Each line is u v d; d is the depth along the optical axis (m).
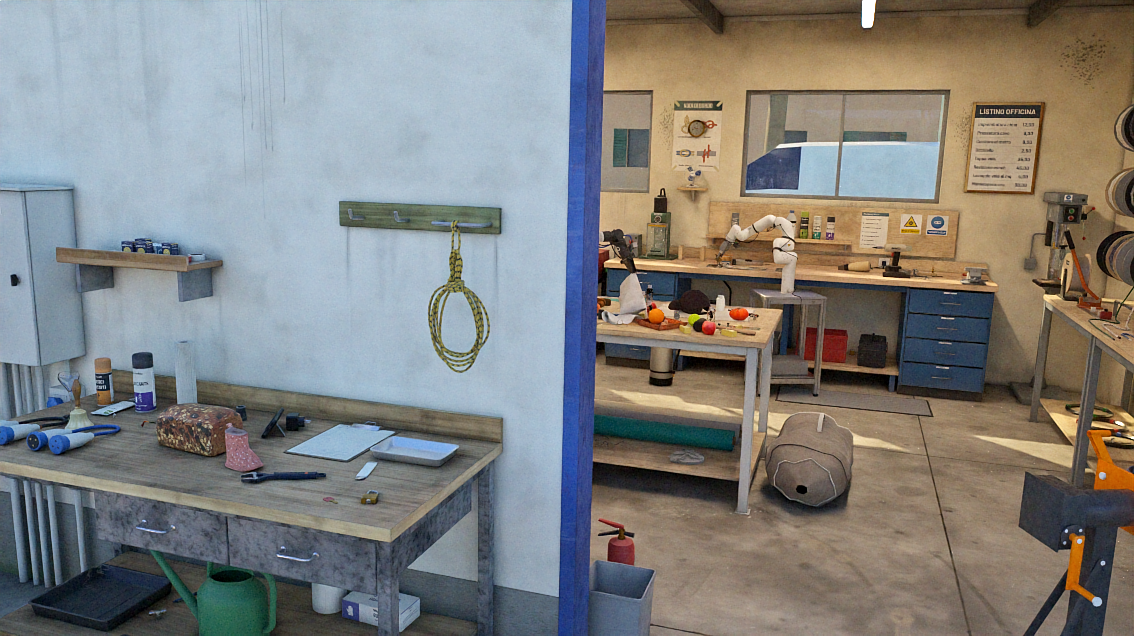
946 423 5.922
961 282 6.320
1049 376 6.873
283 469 2.442
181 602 2.916
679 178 7.545
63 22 2.996
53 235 3.050
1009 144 6.676
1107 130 6.461
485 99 2.549
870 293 7.200
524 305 2.622
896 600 3.501
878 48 6.864
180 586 2.732
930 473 4.953
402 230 2.712
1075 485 4.780
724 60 7.255
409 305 2.749
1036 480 2.422
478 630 2.802
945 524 4.254
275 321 2.926
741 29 7.170
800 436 4.498
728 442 4.715
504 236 2.604
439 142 2.620
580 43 2.424
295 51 2.725
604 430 4.939
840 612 3.397
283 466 2.465
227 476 2.380
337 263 2.808
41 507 3.389
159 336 3.098
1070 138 6.547
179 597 2.948
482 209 2.591
